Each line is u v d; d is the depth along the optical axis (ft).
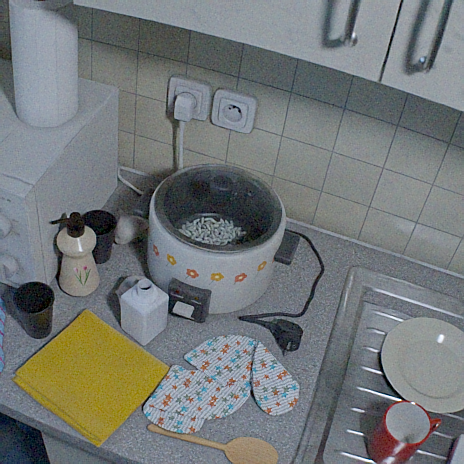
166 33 3.757
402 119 3.637
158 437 3.224
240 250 3.424
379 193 4.048
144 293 3.395
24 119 3.476
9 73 3.843
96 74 4.128
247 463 3.160
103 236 3.776
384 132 3.738
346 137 3.853
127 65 4.005
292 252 3.647
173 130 4.248
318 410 3.435
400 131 3.695
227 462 3.171
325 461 3.242
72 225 3.540
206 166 3.846
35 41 3.089
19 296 3.438
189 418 3.307
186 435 3.210
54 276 3.807
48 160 3.304
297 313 3.899
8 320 3.600
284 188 4.277
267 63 3.686
